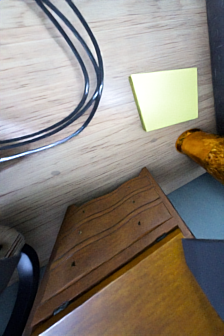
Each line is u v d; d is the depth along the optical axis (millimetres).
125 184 114
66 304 55
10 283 123
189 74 101
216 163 86
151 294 54
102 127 99
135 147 120
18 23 61
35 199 100
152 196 94
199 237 121
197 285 55
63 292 59
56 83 76
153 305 52
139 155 126
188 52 103
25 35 64
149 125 105
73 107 85
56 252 78
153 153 133
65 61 74
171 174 160
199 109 135
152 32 87
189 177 181
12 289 123
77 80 80
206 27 101
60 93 79
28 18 62
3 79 67
